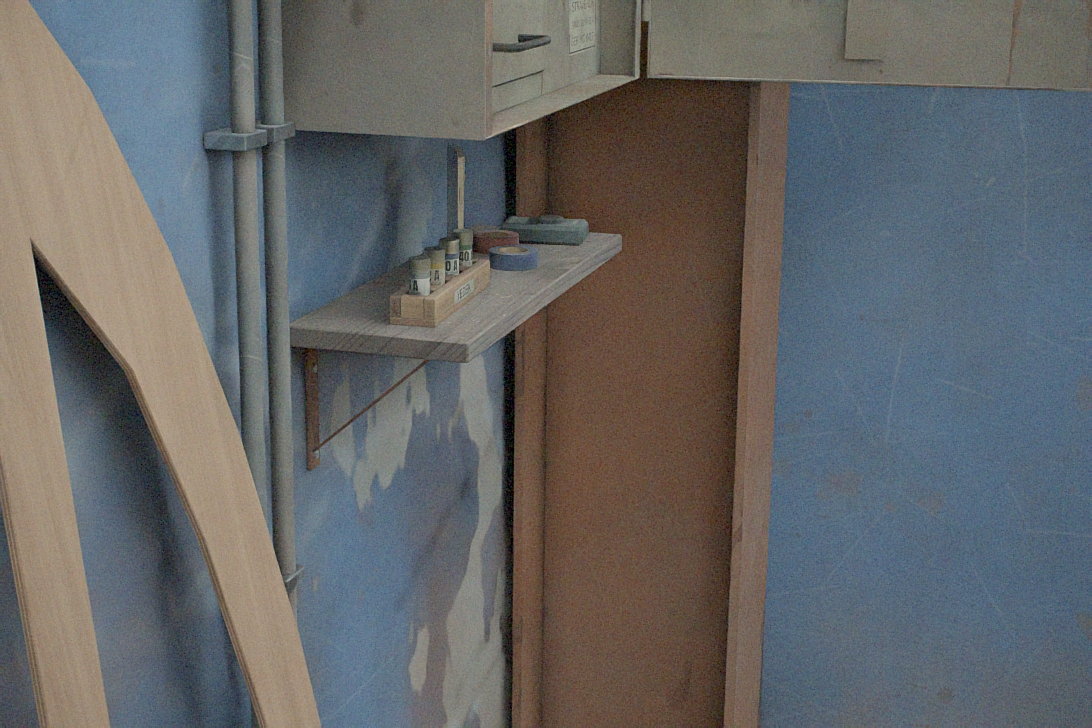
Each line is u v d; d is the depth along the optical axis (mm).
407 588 2218
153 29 1510
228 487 1573
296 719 1689
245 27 1587
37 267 1376
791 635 2796
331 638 2000
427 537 2271
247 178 1620
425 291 1811
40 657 1299
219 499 1557
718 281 2479
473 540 2447
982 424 2622
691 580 2602
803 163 2609
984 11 2129
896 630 2741
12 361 1275
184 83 1569
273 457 1752
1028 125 2499
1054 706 2693
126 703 1569
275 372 1727
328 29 1699
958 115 2524
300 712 1697
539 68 1964
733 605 2477
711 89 2416
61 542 1328
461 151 1980
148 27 1502
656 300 2513
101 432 1488
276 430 1742
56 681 1318
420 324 1801
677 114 2439
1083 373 2559
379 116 1704
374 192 2004
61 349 1418
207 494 1537
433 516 2286
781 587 2781
